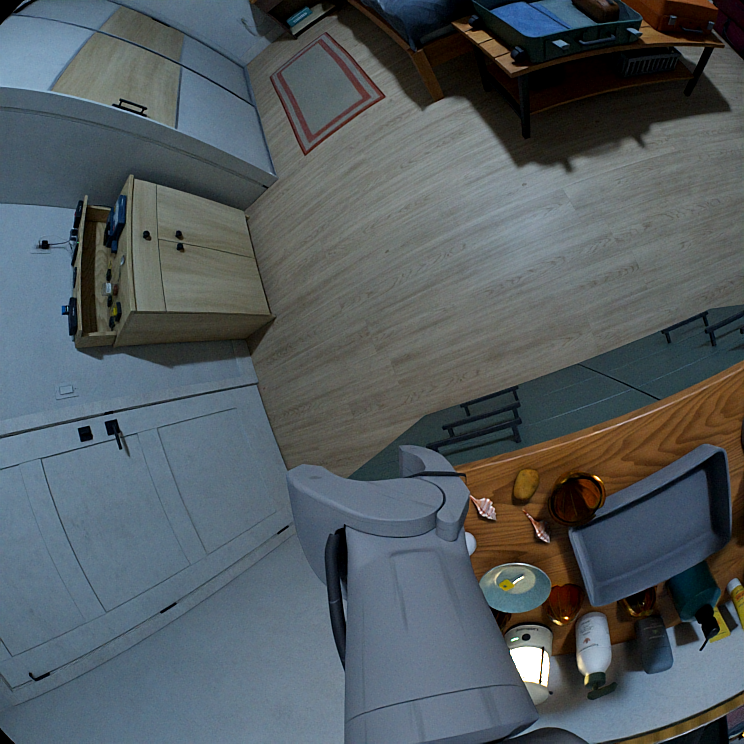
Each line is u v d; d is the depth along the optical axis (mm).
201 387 1454
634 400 395
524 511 383
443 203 1197
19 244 597
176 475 1185
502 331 1172
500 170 1059
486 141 1056
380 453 841
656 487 259
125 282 901
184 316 1164
